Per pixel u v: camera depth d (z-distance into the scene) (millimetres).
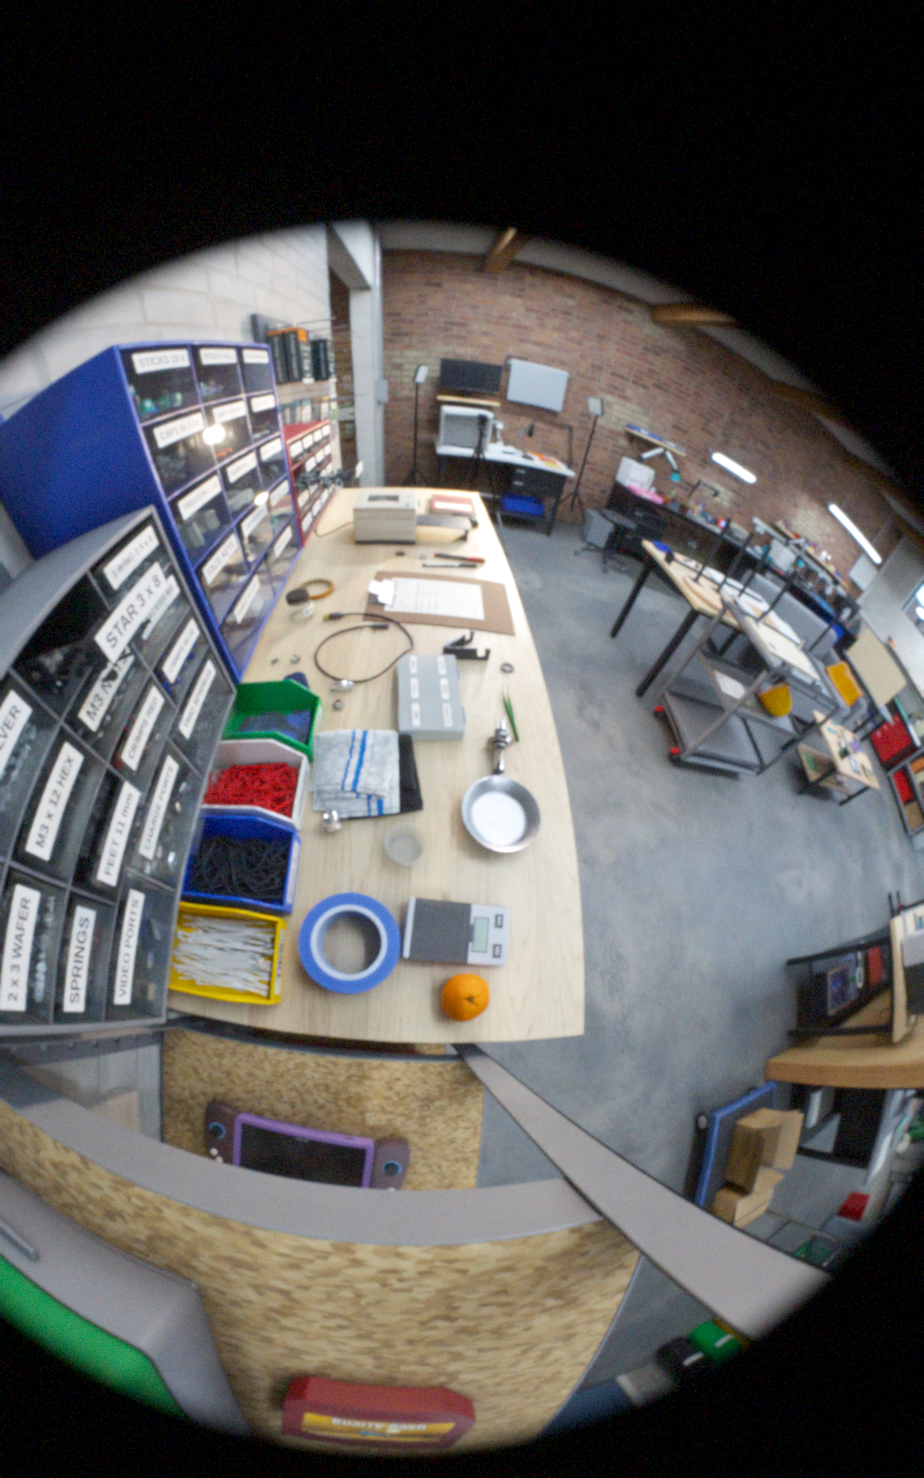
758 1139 630
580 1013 413
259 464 300
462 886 478
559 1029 407
